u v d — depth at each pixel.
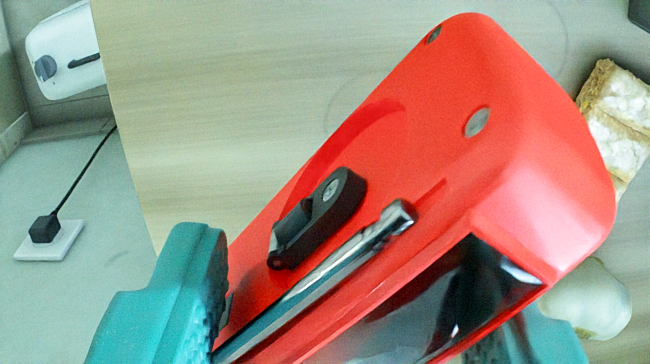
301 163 0.219
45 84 0.747
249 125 0.211
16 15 0.904
